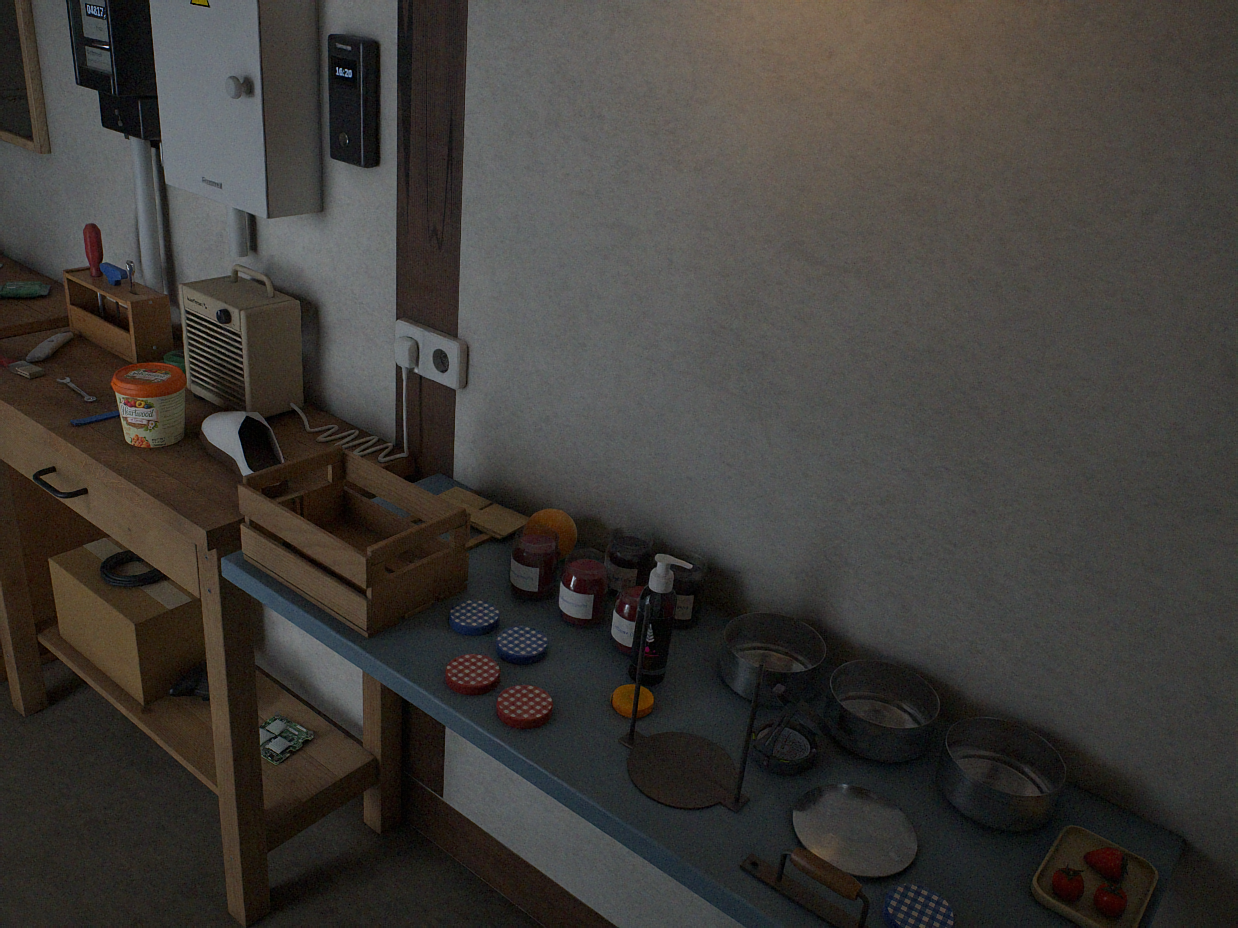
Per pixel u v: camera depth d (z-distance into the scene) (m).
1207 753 1.137
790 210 1.262
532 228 1.525
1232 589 1.075
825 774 1.216
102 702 2.455
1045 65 1.044
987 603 1.248
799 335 1.302
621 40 1.341
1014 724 1.240
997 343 1.153
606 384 1.522
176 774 2.273
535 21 1.416
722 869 1.074
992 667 1.267
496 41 1.468
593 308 1.496
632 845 1.120
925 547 1.278
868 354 1.252
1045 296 1.107
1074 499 1.149
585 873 1.881
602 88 1.380
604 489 1.583
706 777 1.189
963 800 1.164
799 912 1.034
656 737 1.242
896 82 1.140
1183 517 1.084
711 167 1.312
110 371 2.045
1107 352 1.085
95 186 2.266
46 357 2.064
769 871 1.072
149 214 2.078
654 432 1.491
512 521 1.651
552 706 1.261
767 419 1.367
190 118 1.783
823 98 1.196
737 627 1.397
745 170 1.284
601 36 1.358
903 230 1.182
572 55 1.395
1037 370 1.134
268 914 1.975
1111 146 1.028
